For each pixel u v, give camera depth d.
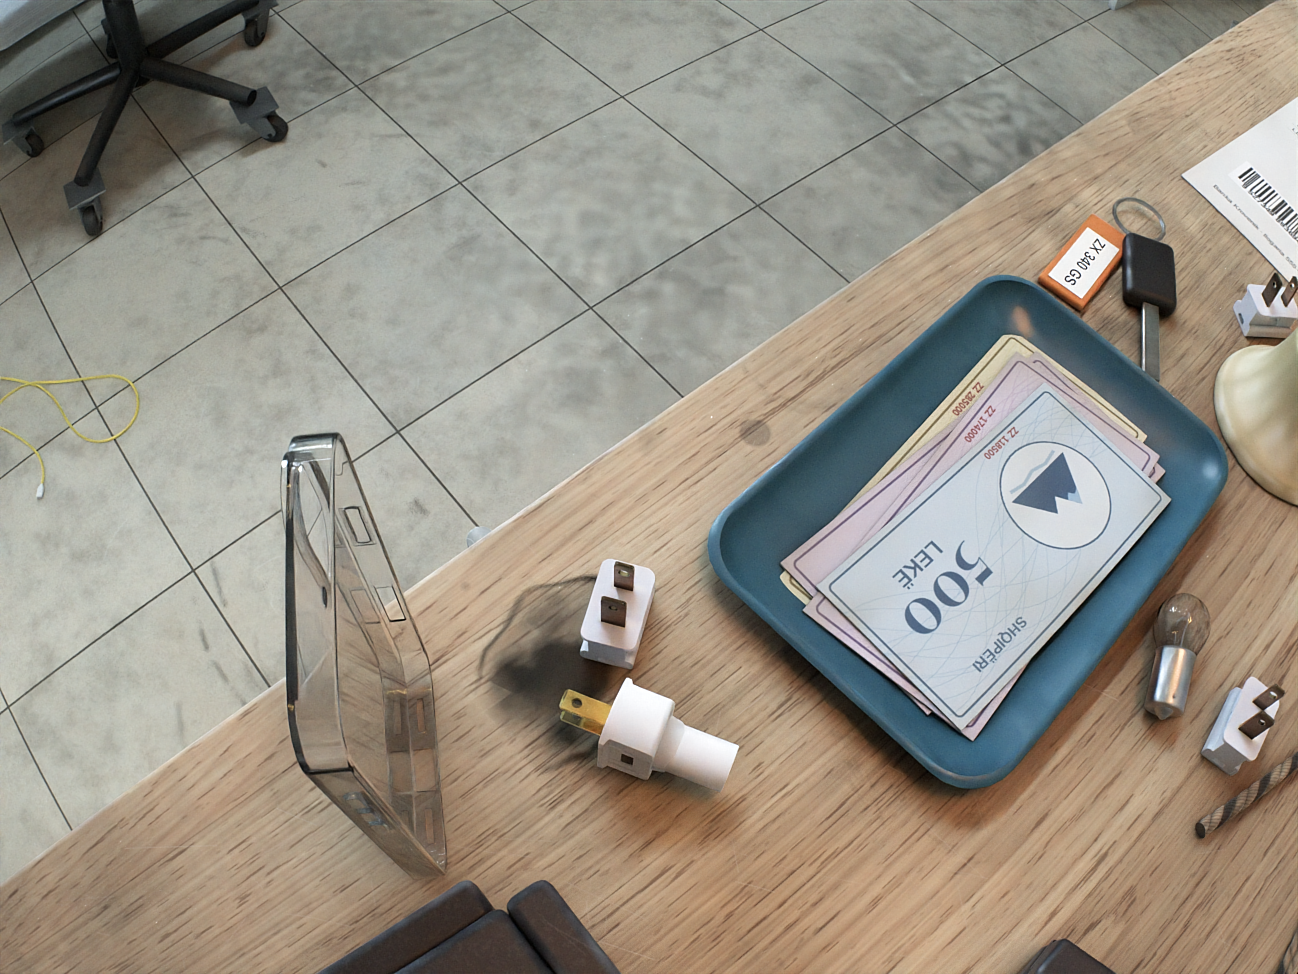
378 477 1.420
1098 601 0.367
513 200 1.667
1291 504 0.398
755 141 1.751
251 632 1.307
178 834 0.324
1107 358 0.414
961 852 0.330
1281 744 0.346
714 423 0.407
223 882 0.317
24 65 1.889
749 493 0.374
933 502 0.383
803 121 1.781
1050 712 0.338
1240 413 0.406
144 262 1.597
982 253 0.455
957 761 0.336
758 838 0.332
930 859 0.329
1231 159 0.502
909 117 1.802
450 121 1.756
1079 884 0.324
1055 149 0.492
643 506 0.389
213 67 1.838
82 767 1.204
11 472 1.405
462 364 1.512
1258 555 0.386
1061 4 2.034
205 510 1.387
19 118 1.641
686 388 1.503
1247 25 0.586
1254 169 0.500
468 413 1.473
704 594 0.373
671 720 0.318
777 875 0.326
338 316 1.548
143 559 1.348
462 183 1.684
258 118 1.665
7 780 1.183
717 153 1.733
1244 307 0.438
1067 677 0.347
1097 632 0.357
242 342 1.523
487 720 0.349
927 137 1.778
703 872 0.327
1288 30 0.601
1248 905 0.315
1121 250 0.456
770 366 0.420
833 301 0.437
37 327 1.533
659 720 0.311
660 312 1.566
